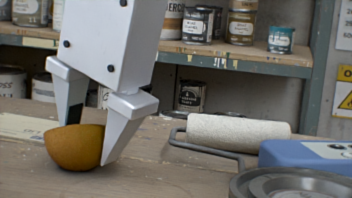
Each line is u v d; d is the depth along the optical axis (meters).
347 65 2.065
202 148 0.544
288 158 0.495
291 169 0.315
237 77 2.146
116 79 0.456
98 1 0.451
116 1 0.440
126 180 0.499
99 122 0.672
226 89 2.161
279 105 2.137
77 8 0.466
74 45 0.476
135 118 0.463
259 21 2.097
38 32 1.817
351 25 2.039
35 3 1.880
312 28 2.025
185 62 1.750
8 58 2.290
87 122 0.667
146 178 0.508
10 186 0.464
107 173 0.512
